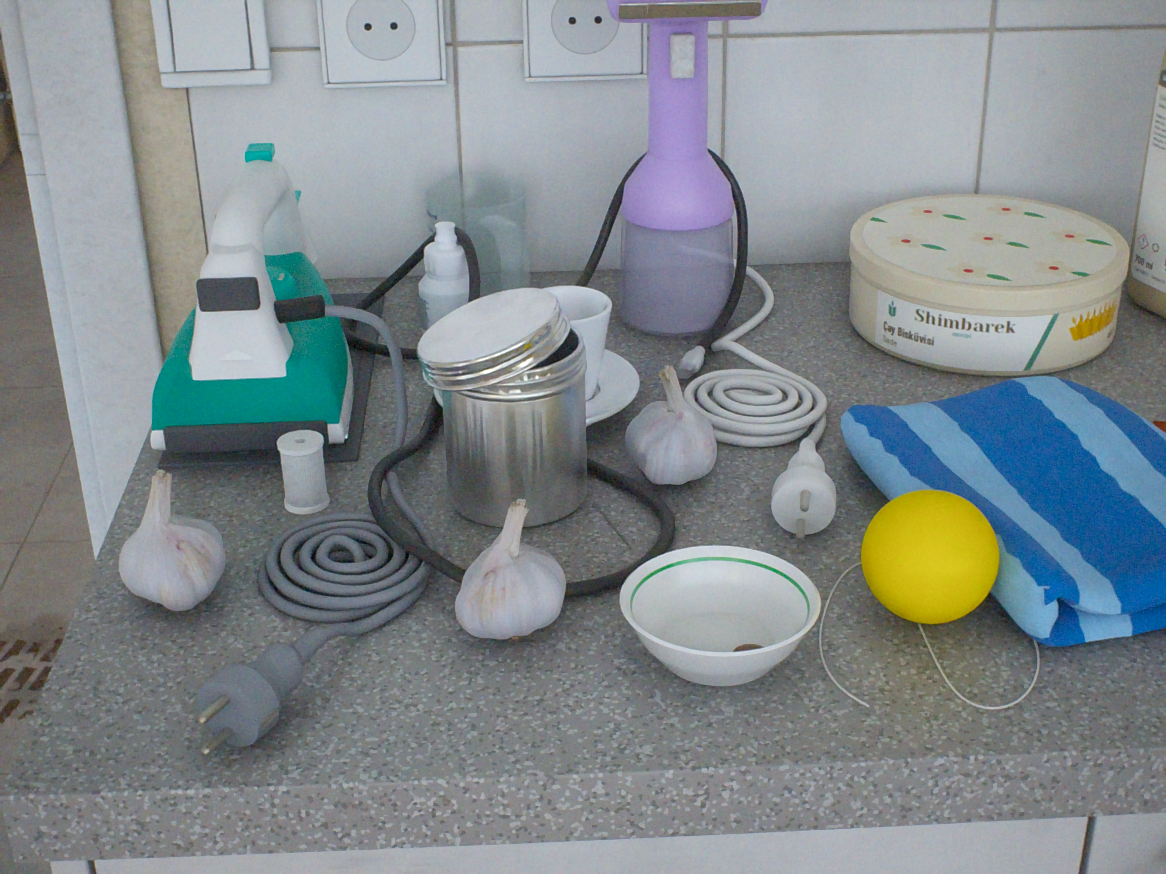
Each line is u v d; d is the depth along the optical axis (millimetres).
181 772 753
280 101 1225
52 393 3194
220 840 755
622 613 864
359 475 1003
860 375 1116
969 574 811
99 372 1307
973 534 815
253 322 963
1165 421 1045
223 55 1193
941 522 814
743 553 854
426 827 757
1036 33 1226
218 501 978
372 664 827
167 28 1185
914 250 1143
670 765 752
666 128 1127
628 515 954
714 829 765
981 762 754
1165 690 794
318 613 858
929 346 1114
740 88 1236
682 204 1131
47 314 3547
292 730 780
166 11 1180
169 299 1294
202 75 1202
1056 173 1278
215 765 757
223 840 756
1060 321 1093
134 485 997
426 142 1245
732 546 856
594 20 1198
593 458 1017
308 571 881
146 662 831
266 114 1229
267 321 966
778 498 922
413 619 862
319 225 1272
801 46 1223
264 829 753
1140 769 760
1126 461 930
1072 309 1093
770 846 824
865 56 1228
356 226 1273
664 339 1175
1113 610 824
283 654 783
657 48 1108
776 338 1173
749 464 1007
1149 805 771
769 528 938
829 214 1286
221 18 1185
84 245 1257
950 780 758
